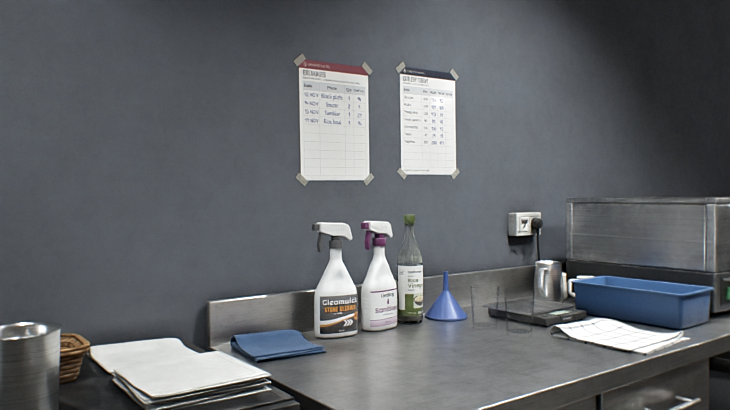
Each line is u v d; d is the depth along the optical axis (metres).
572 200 1.968
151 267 1.308
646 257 1.772
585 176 2.218
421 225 1.757
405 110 1.715
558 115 2.122
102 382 1.041
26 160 1.167
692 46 2.667
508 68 1.967
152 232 1.308
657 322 1.545
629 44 2.376
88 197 1.232
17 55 1.156
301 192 1.522
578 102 2.188
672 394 1.340
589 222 1.920
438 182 1.794
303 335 1.471
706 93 2.746
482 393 1.037
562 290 1.852
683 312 1.504
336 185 1.583
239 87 1.421
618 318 1.626
